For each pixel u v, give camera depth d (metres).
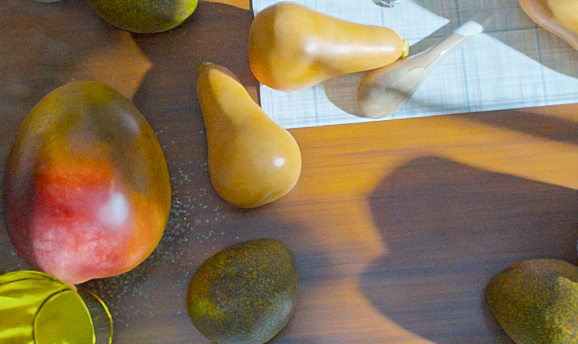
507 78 0.911
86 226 0.774
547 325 0.805
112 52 0.920
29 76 0.917
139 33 0.923
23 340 0.855
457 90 0.910
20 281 0.788
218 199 0.897
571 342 0.802
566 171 0.899
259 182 0.838
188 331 0.878
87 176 0.776
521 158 0.901
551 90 0.909
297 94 0.910
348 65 0.878
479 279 0.883
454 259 0.886
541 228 0.890
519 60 0.914
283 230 0.892
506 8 0.922
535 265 0.834
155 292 0.884
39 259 0.790
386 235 0.890
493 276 0.884
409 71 0.890
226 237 0.891
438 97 0.909
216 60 0.918
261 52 0.859
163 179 0.824
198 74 0.916
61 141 0.788
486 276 0.884
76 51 0.921
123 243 0.790
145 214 0.798
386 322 0.878
